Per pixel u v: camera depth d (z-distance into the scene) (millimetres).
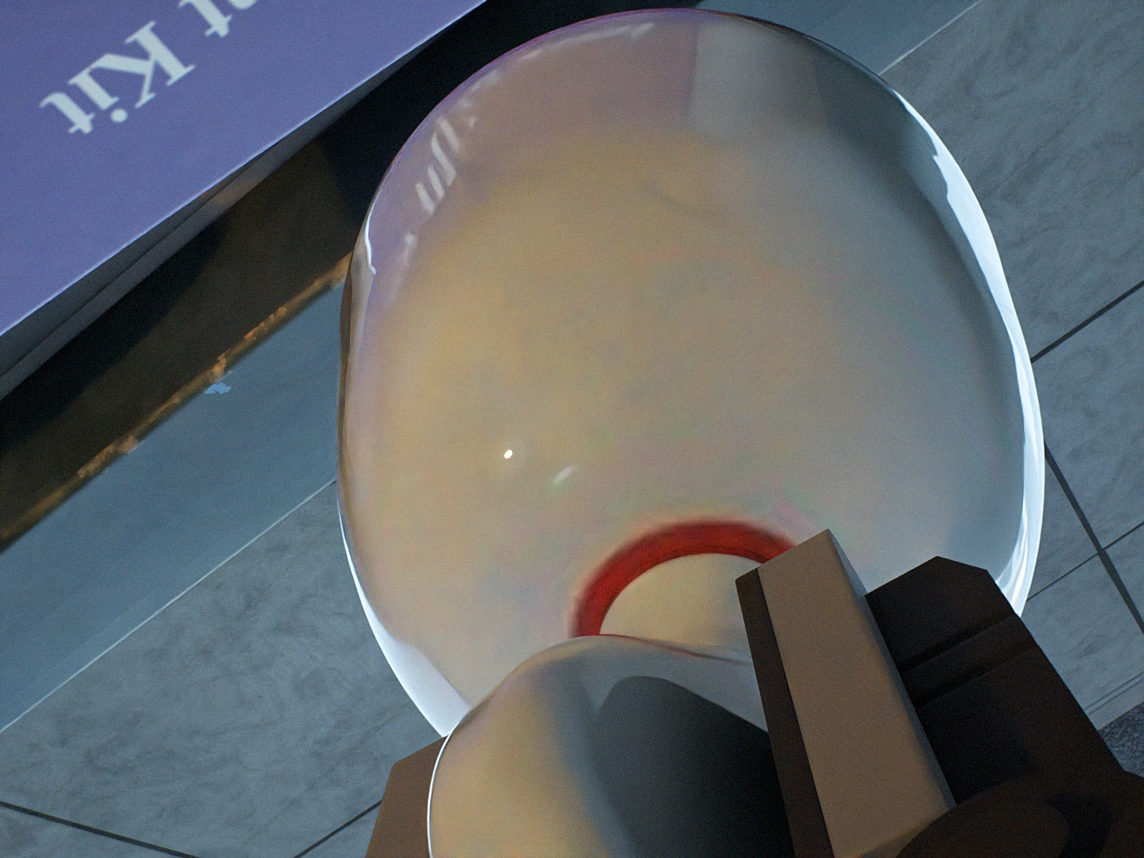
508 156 130
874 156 128
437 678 117
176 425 402
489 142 136
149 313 421
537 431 106
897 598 83
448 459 110
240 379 398
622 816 68
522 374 108
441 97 393
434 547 112
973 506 109
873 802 58
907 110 153
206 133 227
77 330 438
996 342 118
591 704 75
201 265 417
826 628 75
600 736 73
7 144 215
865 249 113
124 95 216
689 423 104
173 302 417
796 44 150
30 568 423
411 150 155
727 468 105
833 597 78
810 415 104
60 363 434
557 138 128
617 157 120
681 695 84
